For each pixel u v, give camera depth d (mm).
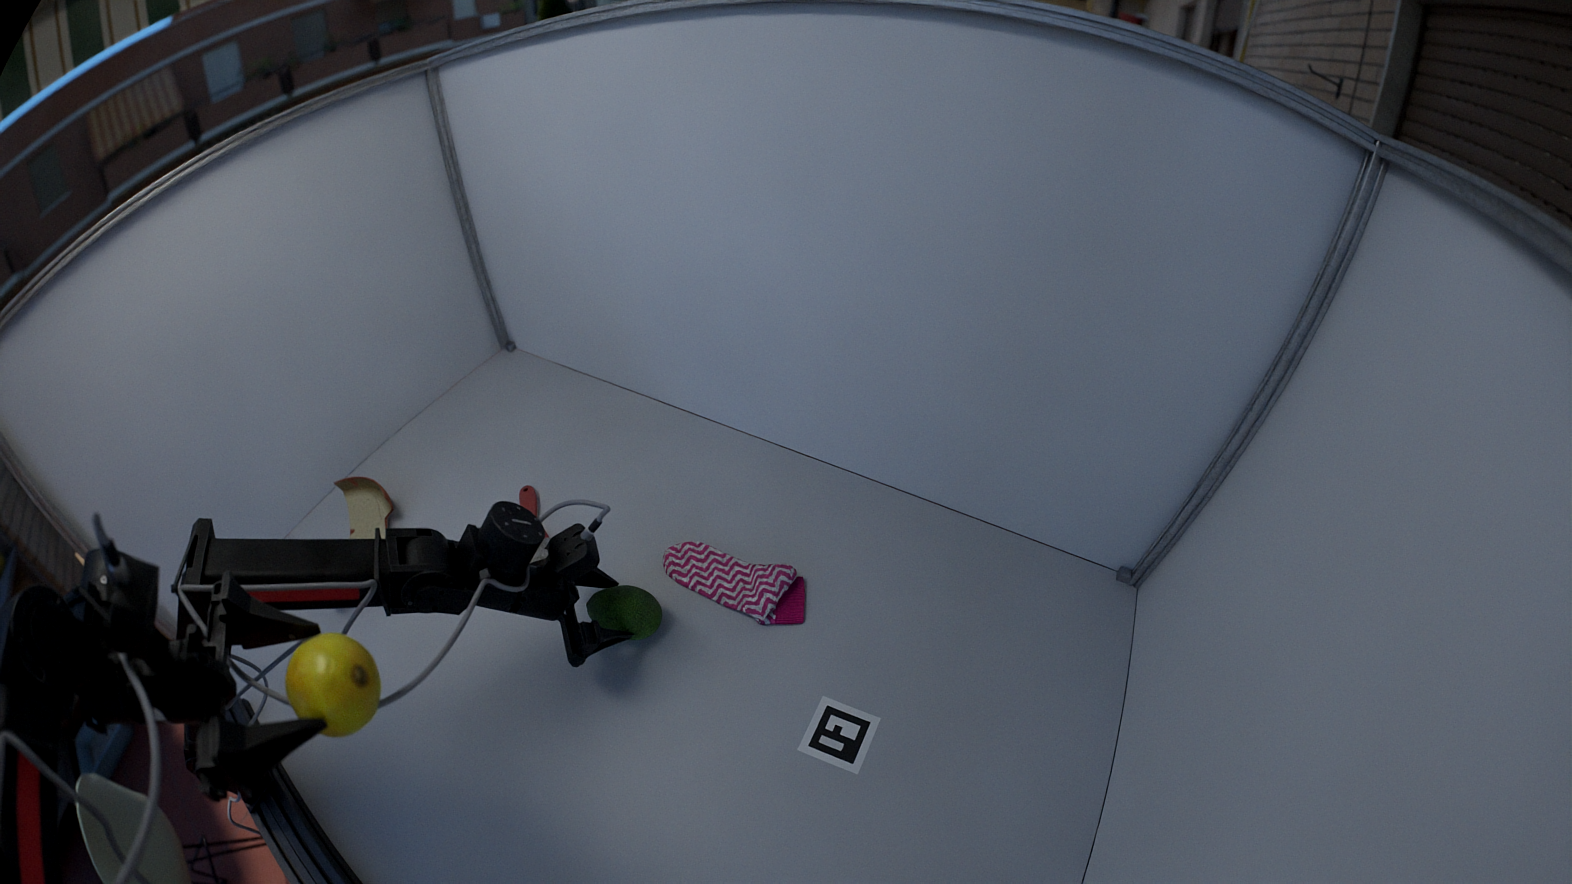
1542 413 86
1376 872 107
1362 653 204
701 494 813
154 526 421
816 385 767
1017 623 662
